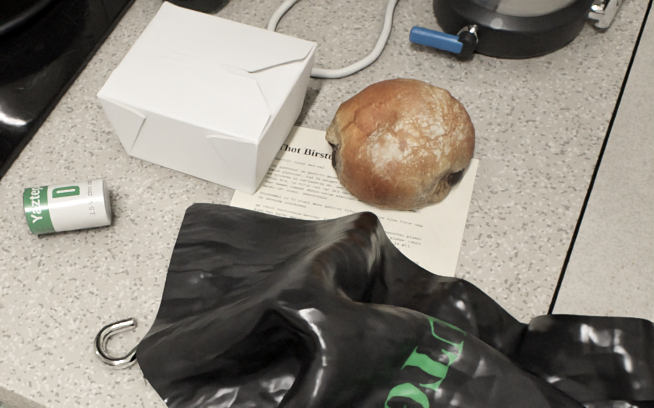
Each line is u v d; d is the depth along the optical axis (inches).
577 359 16.36
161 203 21.58
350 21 24.47
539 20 21.98
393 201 20.06
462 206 20.61
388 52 23.66
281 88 19.83
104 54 24.70
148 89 20.12
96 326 19.82
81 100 23.79
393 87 19.68
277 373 17.63
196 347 17.34
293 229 20.51
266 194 21.37
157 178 22.03
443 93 19.57
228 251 20.07
